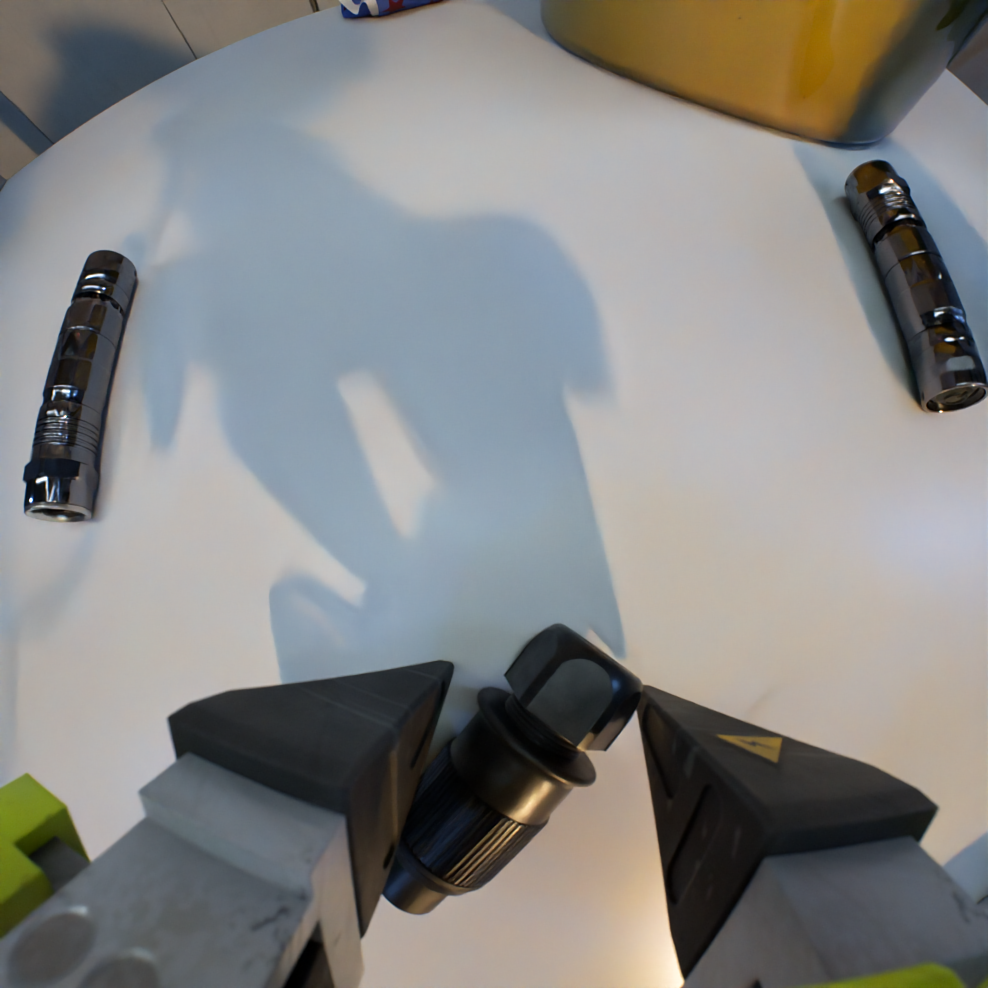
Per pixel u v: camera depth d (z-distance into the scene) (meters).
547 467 0.106
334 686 0.060
